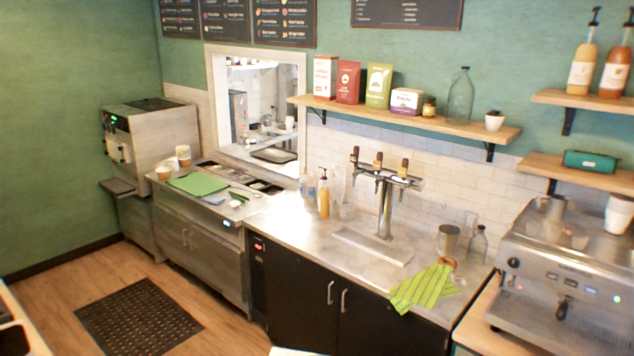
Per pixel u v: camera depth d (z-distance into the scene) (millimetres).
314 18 2493
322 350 2363
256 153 3480
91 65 3397
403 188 2033
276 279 2474
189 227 3005
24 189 3247
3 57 2932
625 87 1596
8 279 3318
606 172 1606
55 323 2932
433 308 1783
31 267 3430
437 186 2266
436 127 1916
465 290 1914
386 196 2226
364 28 2294
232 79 4562
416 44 2117
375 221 2547
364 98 2426
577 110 1724
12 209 3217
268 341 2795
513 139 1928
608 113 1655
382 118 2102
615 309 1341
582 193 1798
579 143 1753
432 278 1988
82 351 2693
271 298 2570
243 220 2540
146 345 2736
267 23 2767
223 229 2774
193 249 3062
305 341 2453
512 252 1520
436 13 1991
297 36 2622
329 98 2430
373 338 2047
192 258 3116
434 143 2205
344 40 2406
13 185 3181
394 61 2228
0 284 1929
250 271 2731
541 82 1784
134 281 3403
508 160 1971
